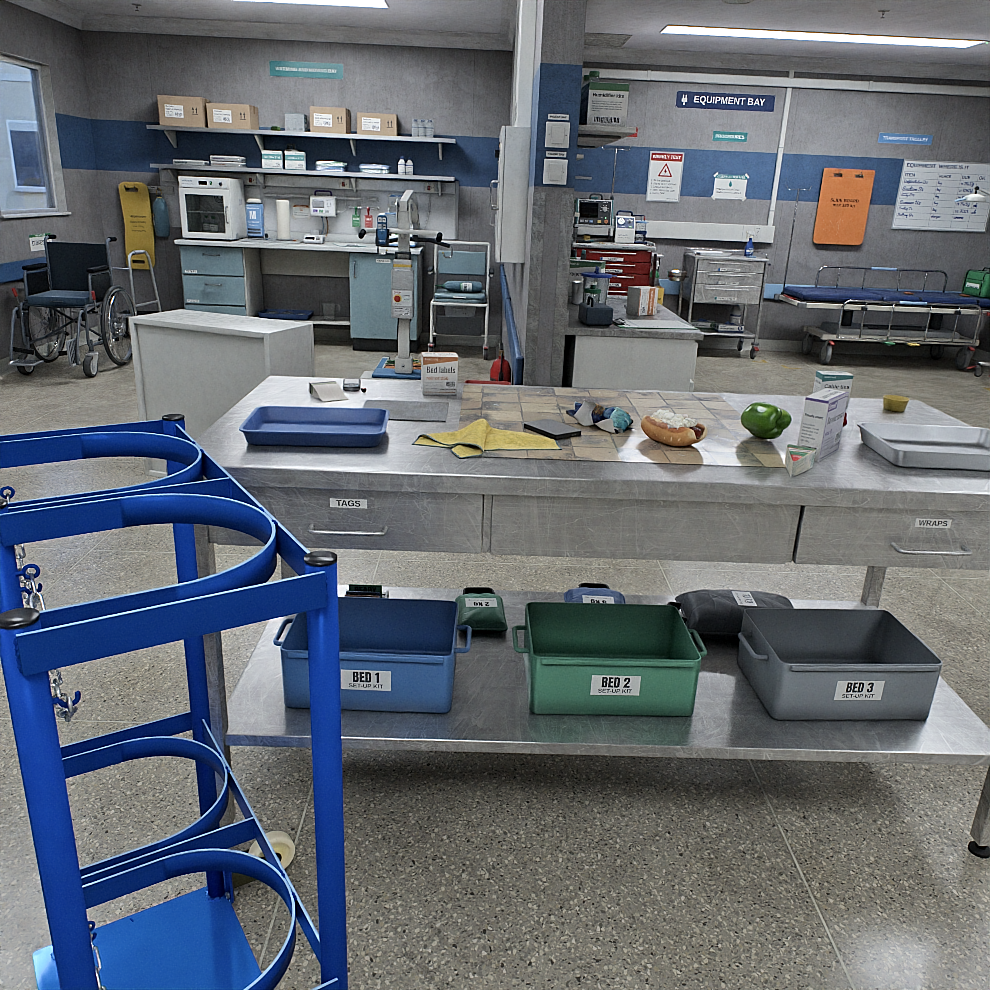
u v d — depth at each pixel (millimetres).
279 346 3759
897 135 7840
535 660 1884
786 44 6994
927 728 1945
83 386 5849
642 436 1892
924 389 6956
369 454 1687
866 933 1727
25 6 6234
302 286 7843
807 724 1940
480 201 7613
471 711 1933
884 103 7751
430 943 1660
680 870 1867
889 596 3227
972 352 8534
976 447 1917
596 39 7117
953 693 2090
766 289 8278
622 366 3455
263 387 2193
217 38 7145
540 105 3068
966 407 6385
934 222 8105
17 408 5241
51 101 6699
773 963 1649
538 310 3313
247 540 1652
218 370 3846
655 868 1870
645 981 1600
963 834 2013
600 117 3185
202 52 7179
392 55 7206
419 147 7454
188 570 1487
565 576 3275
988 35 6283
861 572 3428
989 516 1656
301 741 1825
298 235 7669
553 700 1917
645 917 1742
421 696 1900
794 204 8038
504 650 2195
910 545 1675
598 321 3452
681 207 8033
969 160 7927
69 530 1046
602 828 1981
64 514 1037
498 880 1819
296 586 876
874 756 1858
